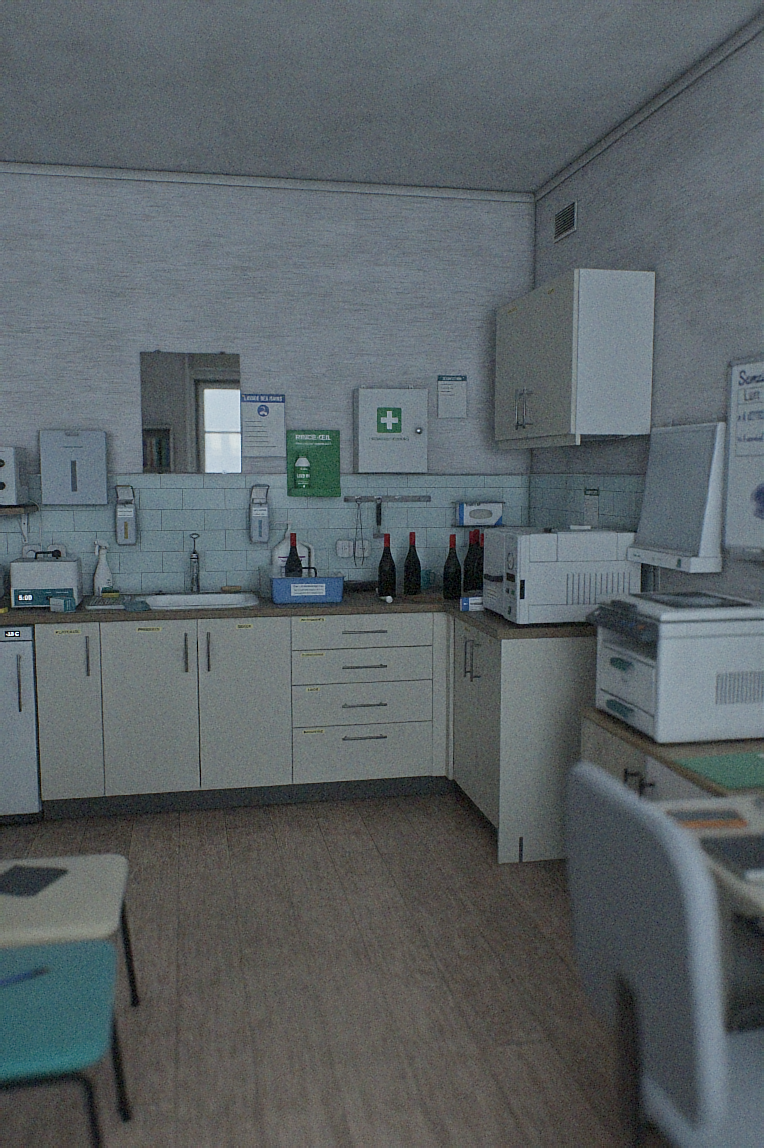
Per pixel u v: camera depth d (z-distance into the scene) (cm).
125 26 296.8
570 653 360.3
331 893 338.4
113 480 450.0
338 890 340.8
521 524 491.8
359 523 475.2
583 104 359.9
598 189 404.5
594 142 401.5
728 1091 158.6
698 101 325.7
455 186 463.5
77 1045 173.0
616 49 313.0
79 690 401.5
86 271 438.8
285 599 422.3
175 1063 241.2
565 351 361.1
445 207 467.8
